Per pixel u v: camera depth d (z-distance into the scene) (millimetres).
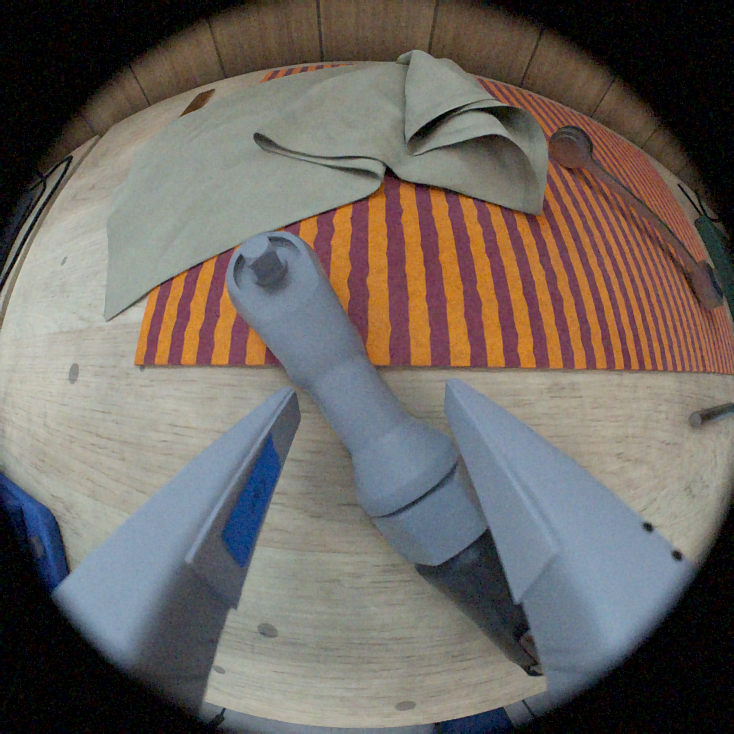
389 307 123
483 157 127
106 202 151
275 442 74
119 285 128
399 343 119
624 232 147
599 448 113
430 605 97
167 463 109
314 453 112
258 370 120
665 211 168
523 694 75
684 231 165
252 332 121
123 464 107
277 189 138
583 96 186
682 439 113
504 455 52
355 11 136
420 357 119
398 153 139
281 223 133
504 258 133
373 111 144
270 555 102
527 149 116
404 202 138
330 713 76
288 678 83
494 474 53
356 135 139
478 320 123
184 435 112
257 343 119
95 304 127
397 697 81
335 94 147
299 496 108
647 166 195
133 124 191
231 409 116
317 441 114
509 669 83
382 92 144
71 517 95
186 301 124
